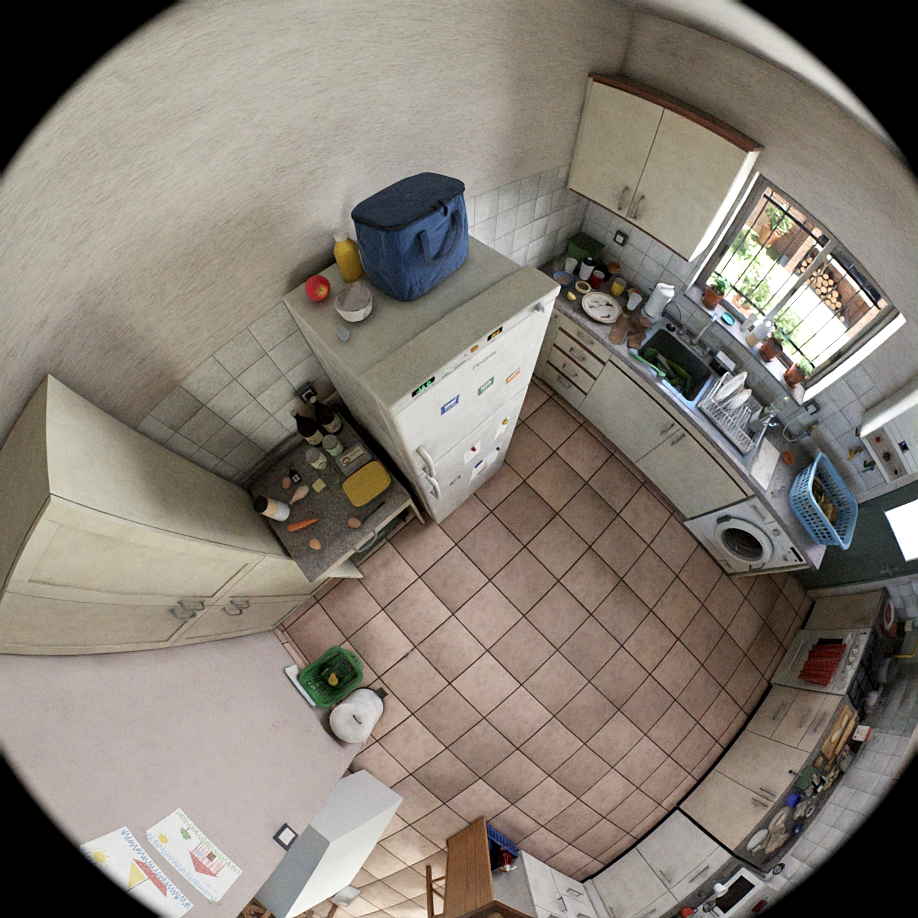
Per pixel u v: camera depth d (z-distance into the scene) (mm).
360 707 1640
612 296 1911
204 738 874
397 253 722
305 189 744
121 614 721
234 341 962
